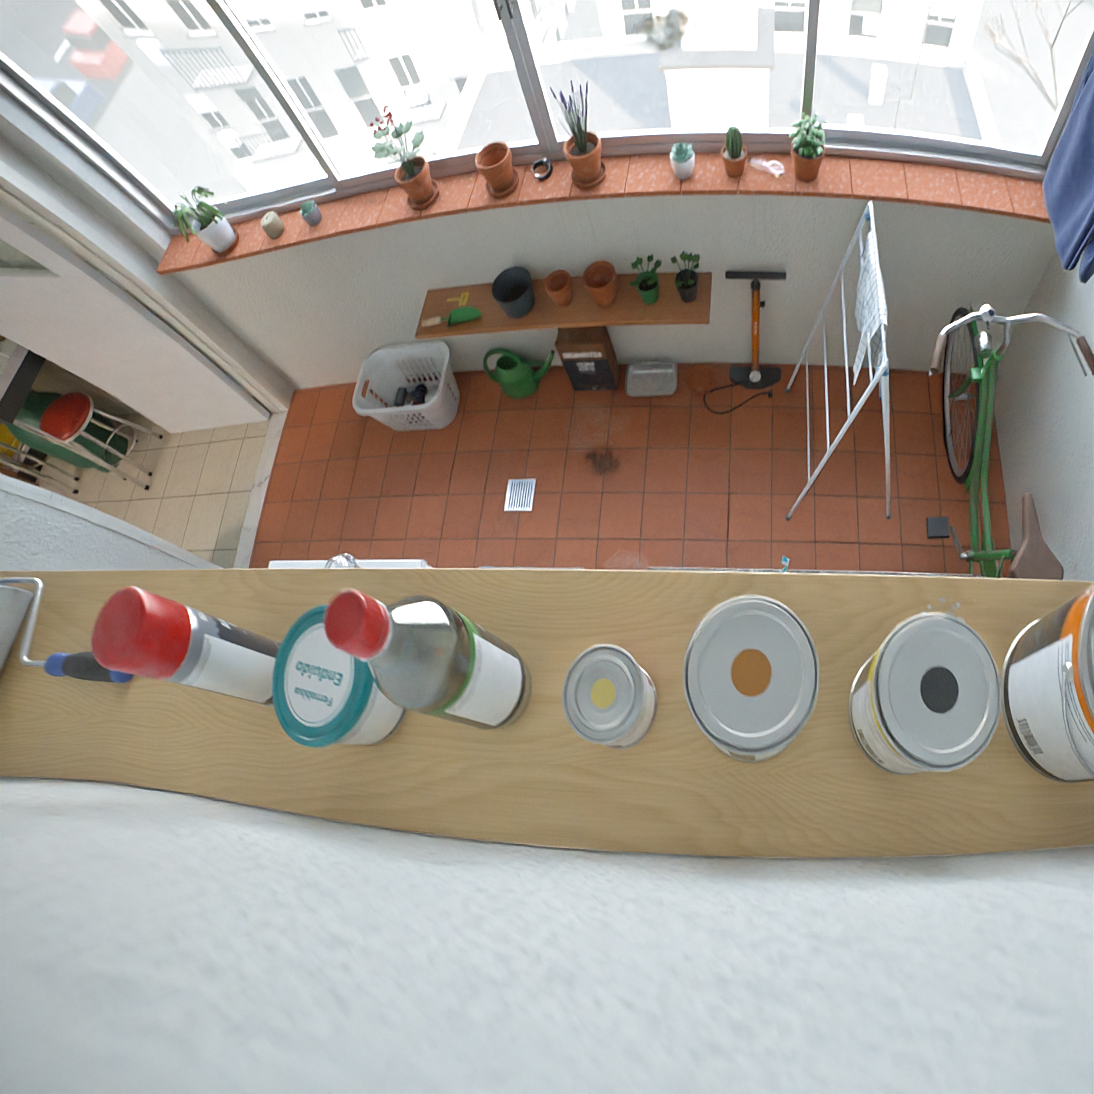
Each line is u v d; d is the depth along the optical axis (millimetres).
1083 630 414
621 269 2256
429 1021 128
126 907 162
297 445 2732
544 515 2615
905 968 196
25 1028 94
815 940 239
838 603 582
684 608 581
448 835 526
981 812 532
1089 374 1866
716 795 538
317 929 182
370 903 236
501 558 2565
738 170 1782
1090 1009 140
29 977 113
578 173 1762
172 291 1964
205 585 589
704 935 244
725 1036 139
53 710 549
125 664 369
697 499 2631
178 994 110
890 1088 110
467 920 234
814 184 1808
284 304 2229
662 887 361
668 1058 125
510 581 588
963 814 532
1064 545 2086
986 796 536
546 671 566
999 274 2194
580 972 183
